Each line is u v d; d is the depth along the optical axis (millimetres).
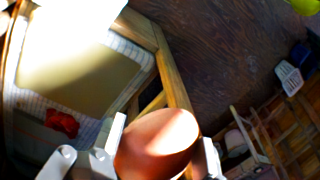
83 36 707
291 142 1592
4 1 332
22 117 912
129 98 1008
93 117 1031
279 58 1626
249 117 2167
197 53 1460
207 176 110
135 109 1109
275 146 1746
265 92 1943
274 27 1370
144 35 883
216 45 1433
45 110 938
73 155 85
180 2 1158
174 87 690
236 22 1310
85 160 91
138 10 1155
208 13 1238
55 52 722
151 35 958
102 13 336
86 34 706
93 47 750
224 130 1926
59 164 76
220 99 1873
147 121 133
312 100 1535
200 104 1870
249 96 1931
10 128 988
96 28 355
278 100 1945
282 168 1394
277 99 1963
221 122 2157
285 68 1653
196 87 1705
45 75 785
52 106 927
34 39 650
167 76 725
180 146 124
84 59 780
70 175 87
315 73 1584
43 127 1000
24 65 717
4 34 825
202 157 125
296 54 1495
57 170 73
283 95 1907
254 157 1468
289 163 1467
